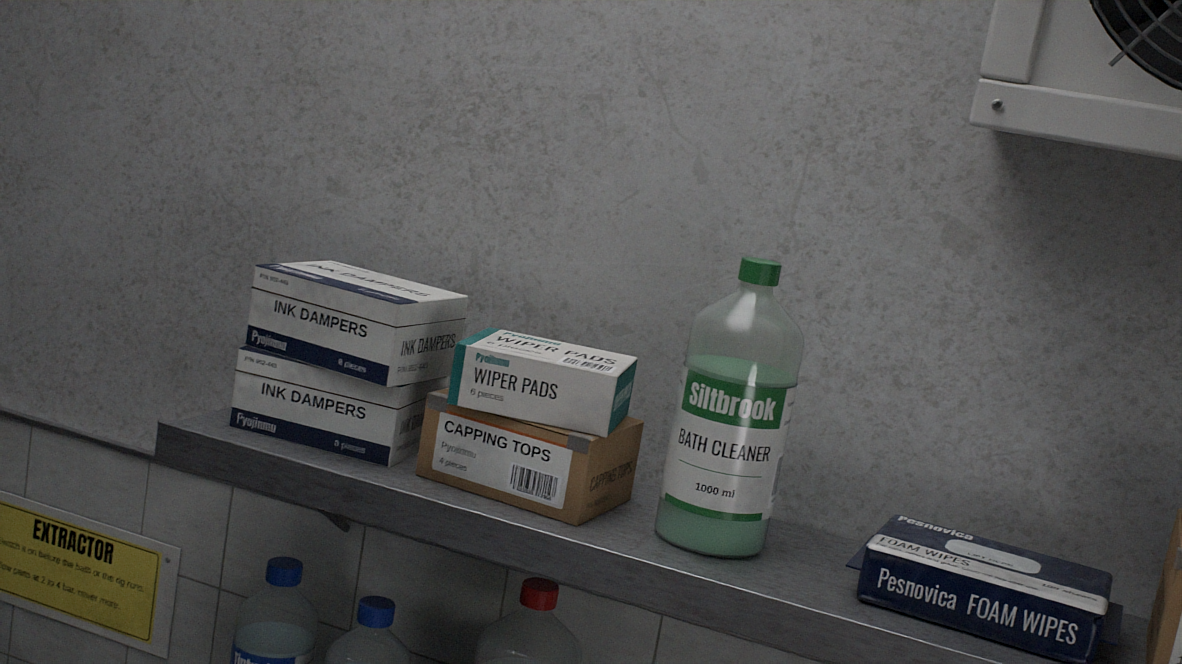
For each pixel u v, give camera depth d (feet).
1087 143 3.028
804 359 3.702
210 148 4.291
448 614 4.135
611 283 3.873
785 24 3.628
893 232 3.585
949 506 3.607
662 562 3.252
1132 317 3.403
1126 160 3.371
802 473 3.736
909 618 3.159
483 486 3.512
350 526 4.223
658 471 3.881
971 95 3.483
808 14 3.604
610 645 3.959
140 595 4.521
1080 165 3.409
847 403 3.674
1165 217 3.354
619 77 3.803
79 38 4.422
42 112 4.503
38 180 4.537
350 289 3.572
